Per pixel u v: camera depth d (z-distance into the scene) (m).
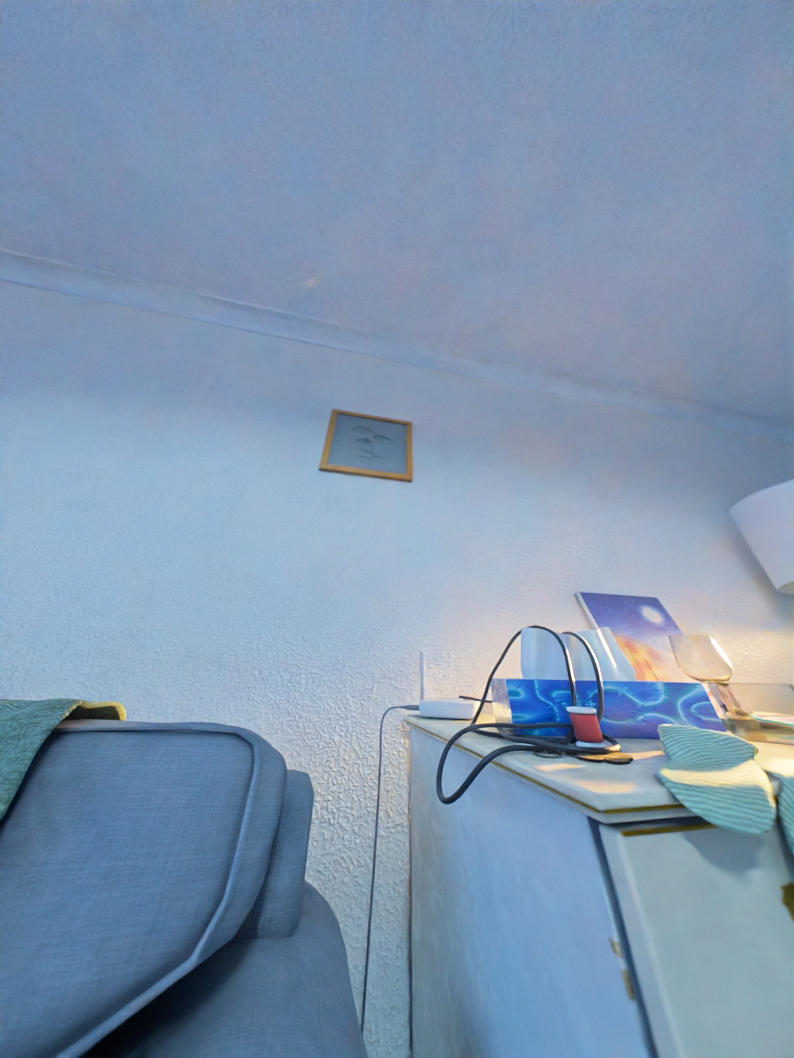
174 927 0.229
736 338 1.315
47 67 0.743
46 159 0.879
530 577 0.853
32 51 0.724
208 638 0.605
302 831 0.381
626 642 0.748
